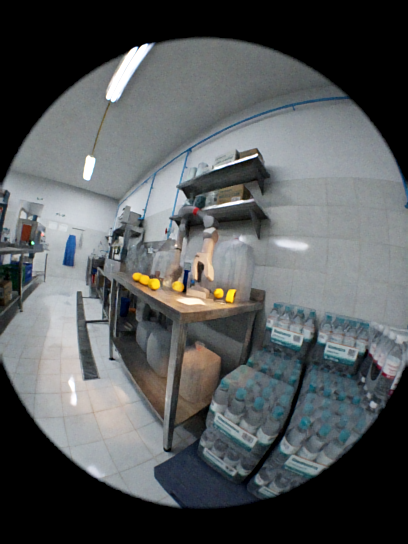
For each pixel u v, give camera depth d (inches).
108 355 46.69
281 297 34.64
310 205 30.73
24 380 15.70
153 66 26.81
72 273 149.39
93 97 34.63
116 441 17.23
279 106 35.30
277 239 36.75
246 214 39.70
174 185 76.27
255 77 29.52
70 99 29.13
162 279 45.85
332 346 18.75
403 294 13.34
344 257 24.70
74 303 81.90
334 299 25.63
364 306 20.38
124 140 73.82
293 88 28.39
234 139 49.94
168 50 20.12
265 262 38.64
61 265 137.11
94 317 73.93
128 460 14.02
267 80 29.28
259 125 41.80
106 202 170.72
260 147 41.52
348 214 23.88
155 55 21.61
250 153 34.97
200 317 19.86
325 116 24.05
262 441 10.62
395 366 6.62
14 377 13.59
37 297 63.73
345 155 22.49
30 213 142.53
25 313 41.62
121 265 50.24
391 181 14.03
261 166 35.04
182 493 8.45
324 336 20.23
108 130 61.95
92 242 165.73
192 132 68.63
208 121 59.24
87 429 16.51
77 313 69.99
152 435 22.03
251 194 40.13
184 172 71.36
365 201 20.39
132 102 44.98
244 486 9.81
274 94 34.84
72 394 23.08
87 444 13.16
